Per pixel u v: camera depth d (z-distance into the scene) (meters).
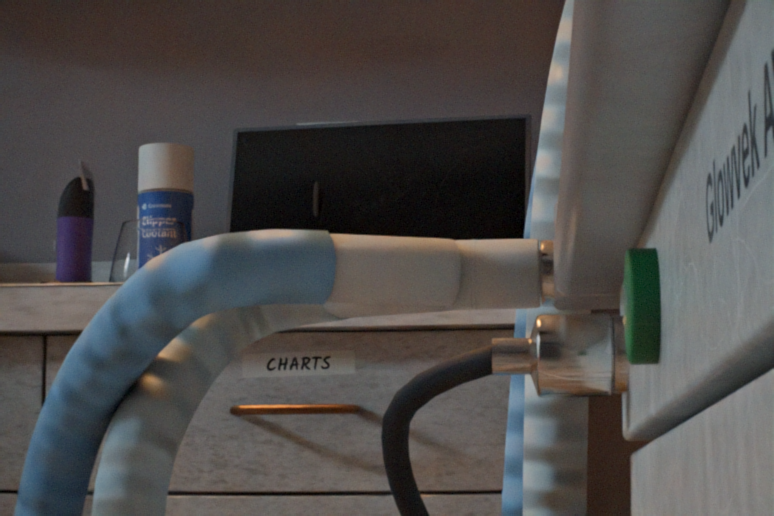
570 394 0.441
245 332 0.551
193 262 0.491
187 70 1.926
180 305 0.494
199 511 1.316
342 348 1.328
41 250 1.906
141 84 1.927
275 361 1.330
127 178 1.911
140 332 0.503
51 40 1.944
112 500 0.506
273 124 1.908
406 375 1.321
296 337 1.332
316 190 1.791
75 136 1.924
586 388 0.438
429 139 1.795
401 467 0.485
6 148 1.928
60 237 1.800
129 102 1.925
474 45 1.905
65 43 1.942
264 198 1.803
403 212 1.768
